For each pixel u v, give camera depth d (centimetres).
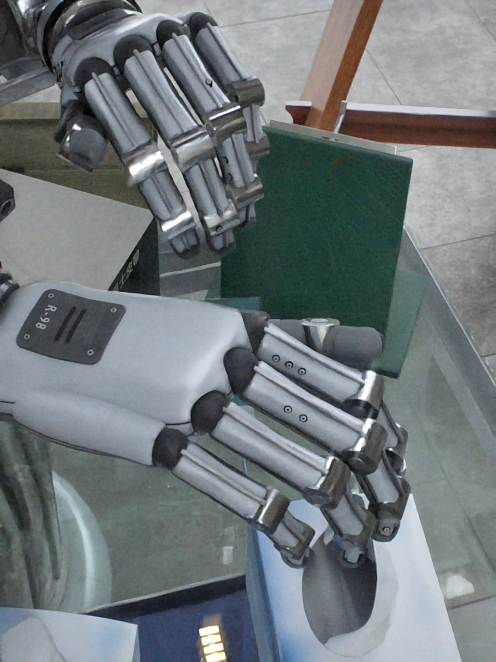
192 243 63.3
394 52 279.8
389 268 80.9
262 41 280.8
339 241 80.5
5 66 77.8
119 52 62.0
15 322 54.6
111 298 55.4
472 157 255.9
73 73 63.1
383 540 58.1
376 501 55.5
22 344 53.7
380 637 63.2
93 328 53.9
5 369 53.8
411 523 69.5
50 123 219.1
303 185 78.1
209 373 51.9
